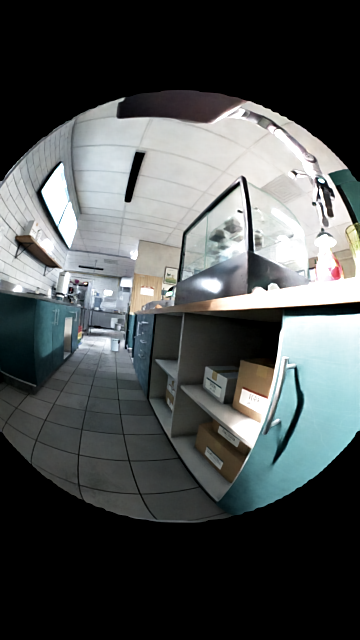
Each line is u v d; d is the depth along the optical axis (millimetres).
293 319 308
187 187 2373
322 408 187
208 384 815
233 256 699
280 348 349
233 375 723
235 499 222
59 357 1799
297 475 128
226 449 549
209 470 546
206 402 679
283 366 268
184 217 3324
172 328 1549
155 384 1471
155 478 544
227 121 907
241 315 736
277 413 286
